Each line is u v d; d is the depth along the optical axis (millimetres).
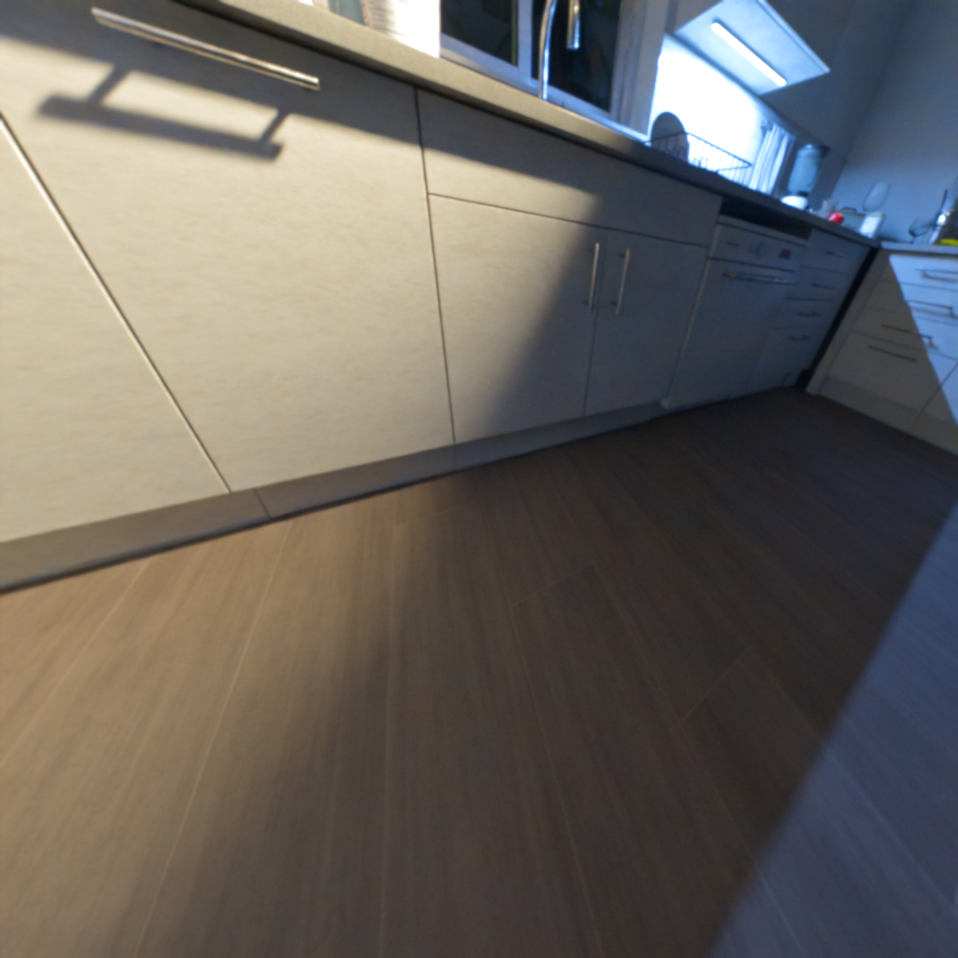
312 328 511
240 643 482
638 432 1197
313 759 393
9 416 390
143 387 440
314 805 363
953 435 1419
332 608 540
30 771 356
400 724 430
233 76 364
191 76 350
